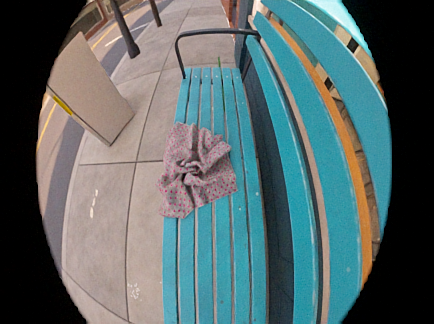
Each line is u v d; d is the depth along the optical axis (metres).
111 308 0.494
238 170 0.418
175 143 0.431
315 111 0.177
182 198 0.352
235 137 0.464
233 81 0.593
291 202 0.233
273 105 0.311
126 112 0.986
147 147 0.957
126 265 0.640
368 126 0.079
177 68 1.336
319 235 0.283
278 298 0.459
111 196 0.814
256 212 0.371
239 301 0.277
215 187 0.392
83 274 0.549
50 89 0.277
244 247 0.334
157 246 0.699
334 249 0.118
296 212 0.216
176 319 0.248
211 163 0.359
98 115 0.735
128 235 0.716
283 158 0.269
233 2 1.556
